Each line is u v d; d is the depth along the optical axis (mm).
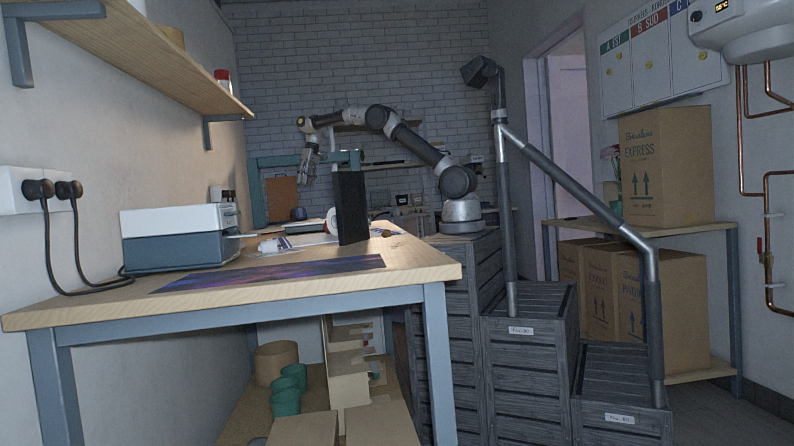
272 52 4166
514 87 3897
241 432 1525
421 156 1661
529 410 1272
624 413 1155
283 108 4210
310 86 4229
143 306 698
